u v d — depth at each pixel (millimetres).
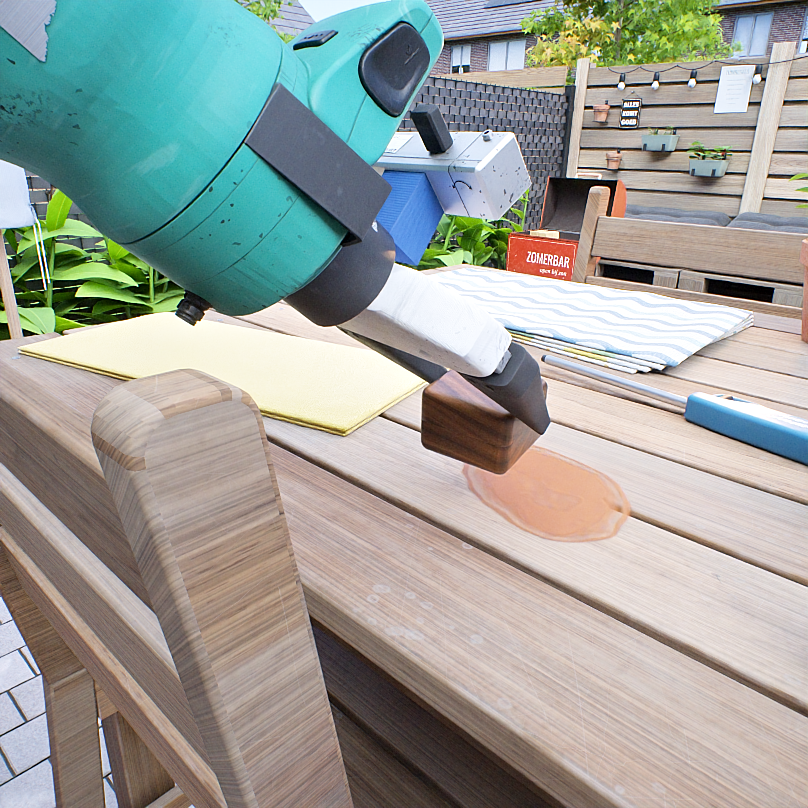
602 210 1121
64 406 265
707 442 473
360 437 468
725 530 362
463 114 4088
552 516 372
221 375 573
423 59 231
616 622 289
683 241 1026
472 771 545
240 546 171
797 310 933
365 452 445
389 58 223
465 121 4126
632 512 382
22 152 178
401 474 416
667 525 369
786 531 363
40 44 154
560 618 291
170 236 201
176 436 148
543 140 4779
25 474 321
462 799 521
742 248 972
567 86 4836
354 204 212
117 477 153
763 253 954
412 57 228
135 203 191
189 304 235
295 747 211
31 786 1011
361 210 214
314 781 224
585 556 336
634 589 312
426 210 278
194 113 181
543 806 517
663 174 4602
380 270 257
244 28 191
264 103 190
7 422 297
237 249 207
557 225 4269
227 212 197
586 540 350
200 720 199
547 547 343
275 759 206
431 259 3868
